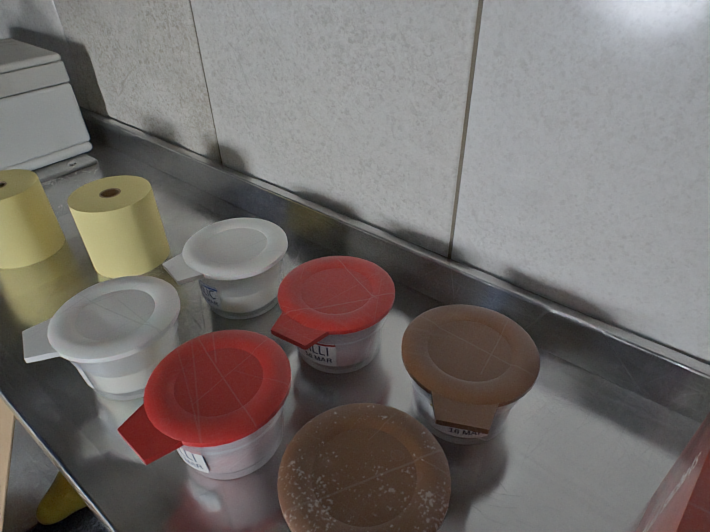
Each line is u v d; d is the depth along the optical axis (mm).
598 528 231
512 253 313
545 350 319
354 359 302
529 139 270
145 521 236
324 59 335
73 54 567
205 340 266
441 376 243
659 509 190
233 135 445
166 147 509
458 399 233
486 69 267
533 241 299
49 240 411
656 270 260
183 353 259
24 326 347
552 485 248
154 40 451
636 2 211
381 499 196
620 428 273
